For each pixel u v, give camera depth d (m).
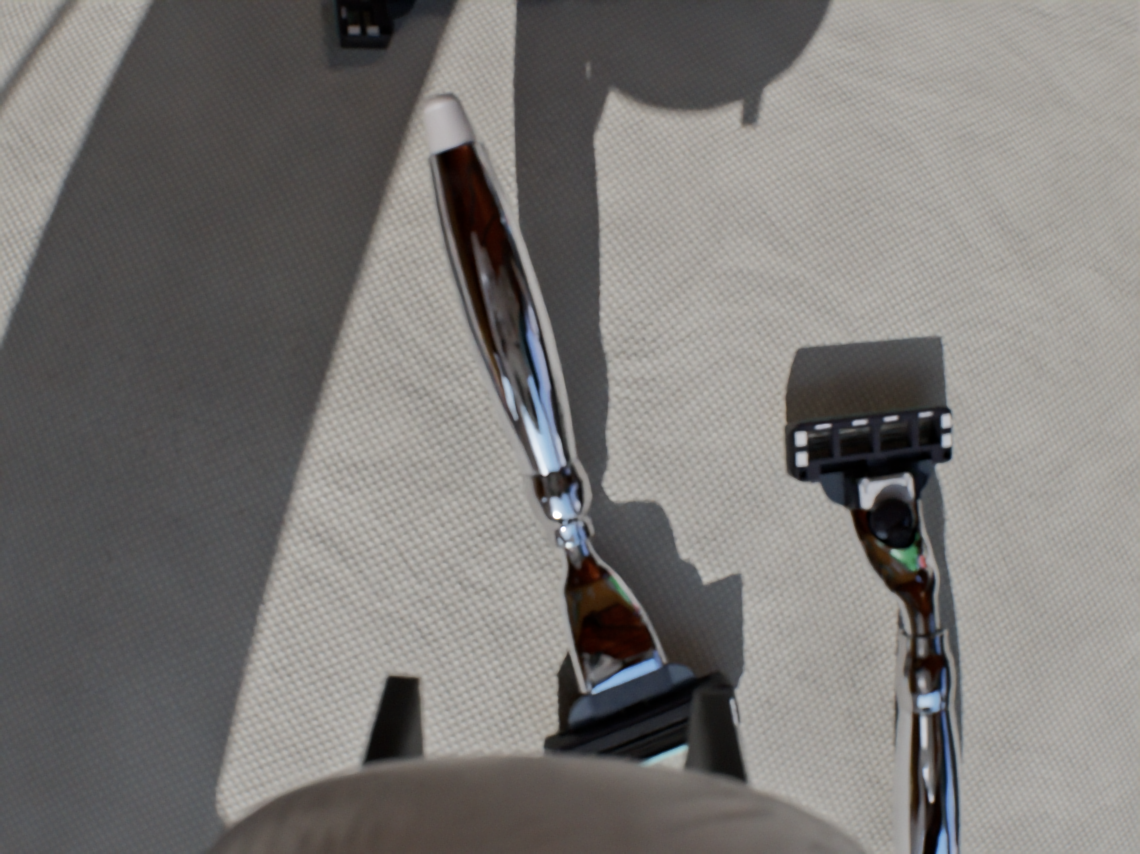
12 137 0.183
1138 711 0.189
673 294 0.194
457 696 0.174
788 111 0.206
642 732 0.167
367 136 0.193
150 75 0.190
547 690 0.176
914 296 0.201
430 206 0.191
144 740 0.164
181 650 0.169
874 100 0.210
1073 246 0.210
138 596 0.170
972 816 0.180
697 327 0.193
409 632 0.175
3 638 0.164
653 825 0.064
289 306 0.184
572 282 0.192
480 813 0.064
